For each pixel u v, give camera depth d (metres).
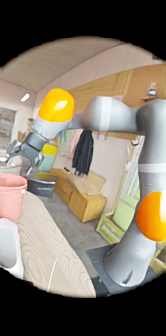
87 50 2.477
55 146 3.649
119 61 2.005
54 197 2.331
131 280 0.446
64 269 0.398
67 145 2.880
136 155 1.547
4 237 0.445
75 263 0.436
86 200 1.761
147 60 1.559
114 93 2.018
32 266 0.370
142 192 0.445
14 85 5.855
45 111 0.403
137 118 0.445
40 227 0.575
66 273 0.384
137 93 1.667
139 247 0.469
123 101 1.859
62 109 0.410
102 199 1.932
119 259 0.498
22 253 0.408
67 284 0.341
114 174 1.939
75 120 0.521
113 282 0.461
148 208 0.404
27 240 0.475
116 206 1.857
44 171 3.689
